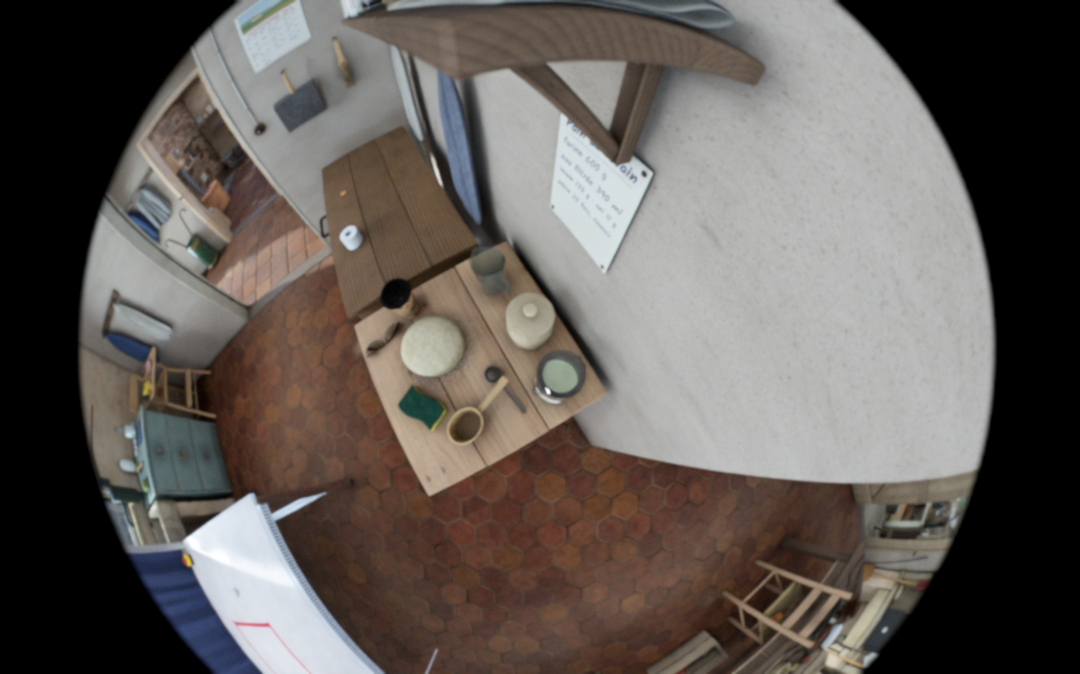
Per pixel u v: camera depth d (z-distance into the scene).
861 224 0.086
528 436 0.660
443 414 0.657
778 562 1.174
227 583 0.369
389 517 1.254
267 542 0.510
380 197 0.850
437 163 1.236
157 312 0.625
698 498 1.344
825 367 0.165
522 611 1.134
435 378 0.688
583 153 0.320
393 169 0.894
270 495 0.660
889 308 0.085
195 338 1.099
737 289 0.237
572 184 0.388
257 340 1.477
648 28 0.050
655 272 0.347
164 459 0.525
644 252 0.345
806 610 0.530
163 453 0.535
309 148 0.931
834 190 0.095
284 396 1.389
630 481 1.372
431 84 0.639
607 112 0.244
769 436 0.267
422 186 0.864
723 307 0.267
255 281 1.612
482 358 0.706
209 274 1.632
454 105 0.454
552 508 1.327
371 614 1.032
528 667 0.986
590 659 1.014
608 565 1.233
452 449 0.643
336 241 0.794
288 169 0.936
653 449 0.656
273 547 0.510
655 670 0.900
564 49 0.056
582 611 1.141
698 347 0.339
